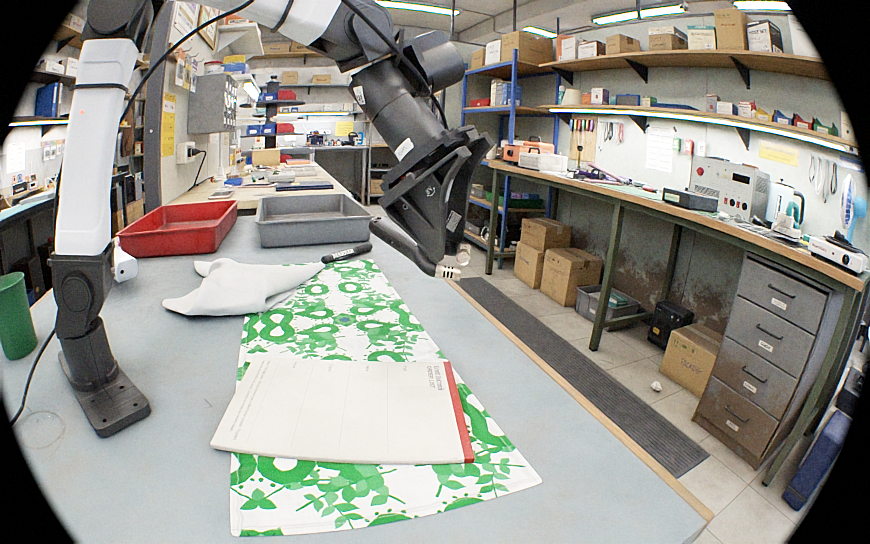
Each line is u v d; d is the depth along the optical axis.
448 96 3.639
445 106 3.664
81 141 0.233
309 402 0.344
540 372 0.428
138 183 3.739
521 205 3.242
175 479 0.231
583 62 2.369
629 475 0.270
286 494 0.245
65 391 0.280
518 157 2.712
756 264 1.103
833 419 0.756
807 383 0.965
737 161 1.594
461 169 0.436
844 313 0.705
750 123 1.277
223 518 0.210
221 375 0.377
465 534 0.226
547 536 0.221
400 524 0.233
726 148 1.649
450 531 0.229
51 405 0.251
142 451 0.247
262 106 2.966
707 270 1.882
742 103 1.375
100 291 0.274
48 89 1.725
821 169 1.081
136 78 4.025
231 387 0.360
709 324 1.873
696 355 1.591
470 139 0.380
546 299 2.713
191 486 0.230
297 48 4.797
